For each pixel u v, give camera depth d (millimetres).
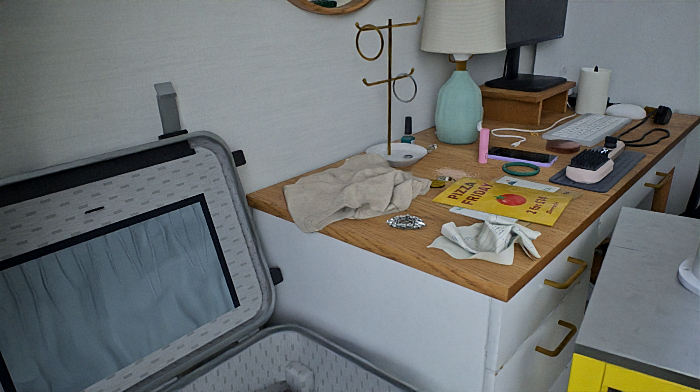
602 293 689
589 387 609
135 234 817
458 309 782
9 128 729
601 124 1415
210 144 932
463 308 775
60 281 739
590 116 1499
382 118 1348
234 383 899
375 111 1320
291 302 1057
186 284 867
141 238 823
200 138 914
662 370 560
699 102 1602
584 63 1783
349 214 908
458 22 1165
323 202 969
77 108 790
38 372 709
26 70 728
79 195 768
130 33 823
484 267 753
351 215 905
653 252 788
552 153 1233
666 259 768
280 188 1059
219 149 931
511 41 1445
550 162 1148
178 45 887
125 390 801
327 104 1186
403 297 849
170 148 872
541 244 814
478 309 757
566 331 1012
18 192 715
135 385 810
